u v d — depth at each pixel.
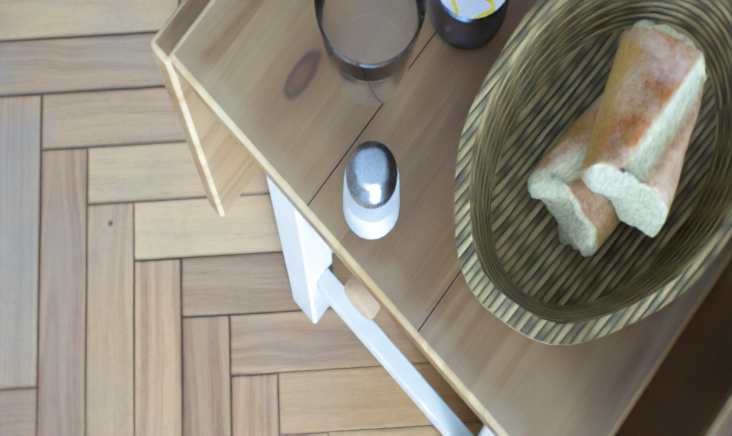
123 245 1.631
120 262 1.626
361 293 0.922
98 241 1.632
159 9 1.699
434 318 0.858
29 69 1.682
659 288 0.795
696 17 0.870
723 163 0.849
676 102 0.790
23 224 1.637
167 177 1.650
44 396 1.590
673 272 0.803
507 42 0.820
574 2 0.844
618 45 0.891
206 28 0.903
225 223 1.636
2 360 1.600
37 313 1.613
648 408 1.215
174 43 0.928
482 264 0.799
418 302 0.860
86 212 1.640
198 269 1.624
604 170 0.783
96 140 1.661
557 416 0.843
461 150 0.805
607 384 0.848
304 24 0.903
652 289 0.801
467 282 0.787
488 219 0.853
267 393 1.590
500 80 0.824
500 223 0.864
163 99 1.672
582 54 0.888
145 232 1.634
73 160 1.655
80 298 1.617
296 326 1.608
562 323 0.790
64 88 1.676
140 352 1.602
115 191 1.646
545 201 0.838
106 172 1.652
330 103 0.890
